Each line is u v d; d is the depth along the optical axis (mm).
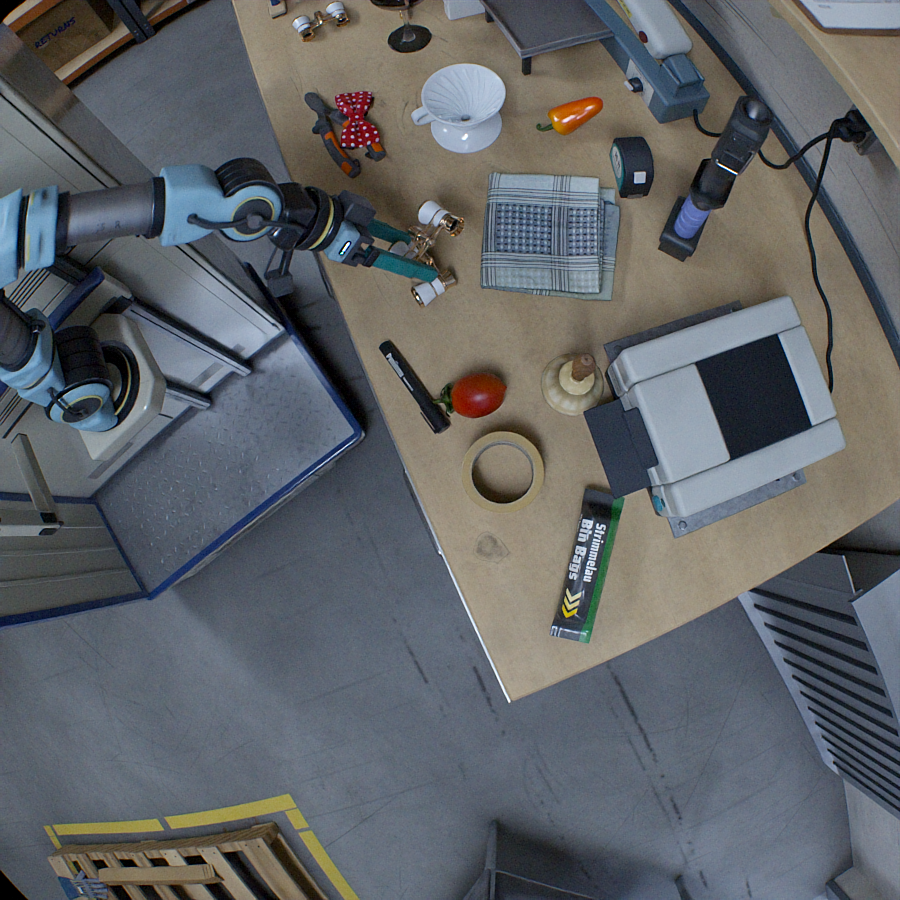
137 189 498
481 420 860
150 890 1654
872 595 958
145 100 1901
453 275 877
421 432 860
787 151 877
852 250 842
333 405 1614
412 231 767
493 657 834
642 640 830
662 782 1666
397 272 720
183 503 1605
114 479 1616
